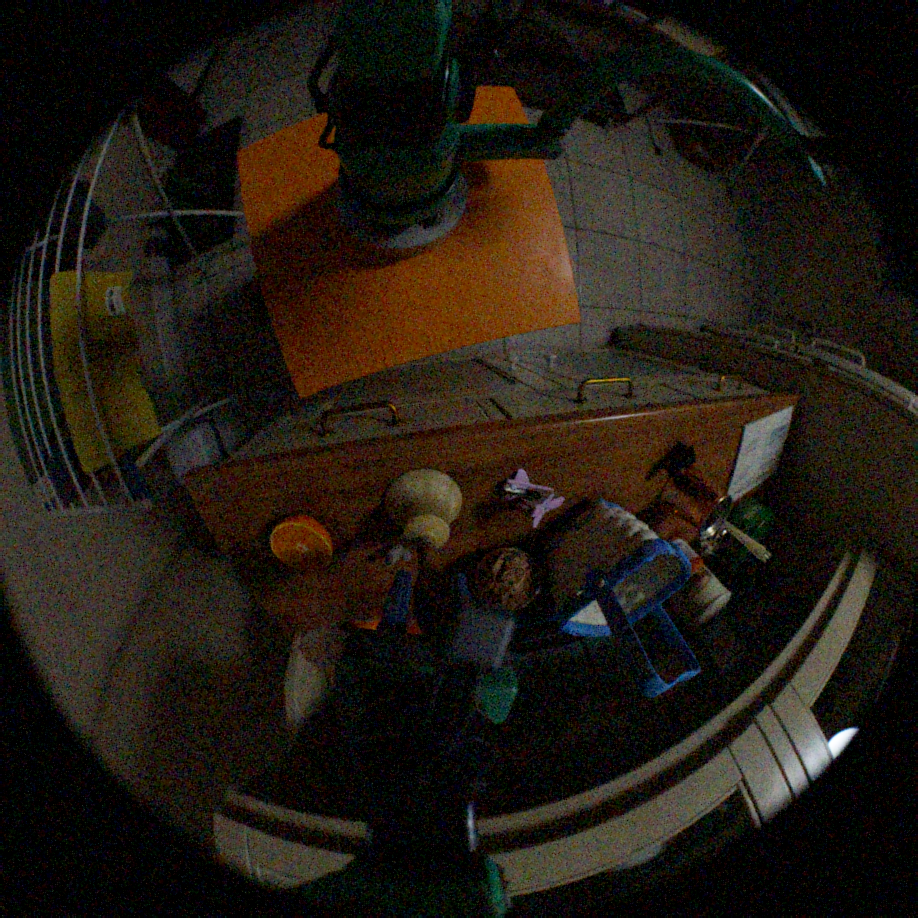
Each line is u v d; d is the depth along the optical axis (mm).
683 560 248
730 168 687
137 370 237
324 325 307
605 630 318
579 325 1106
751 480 415
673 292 1081
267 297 276
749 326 1220
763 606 366
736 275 1057
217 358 892
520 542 350
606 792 104
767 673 134
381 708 71
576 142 716
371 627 303
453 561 345
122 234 321
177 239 578
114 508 177
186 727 212
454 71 57
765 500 495
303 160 201
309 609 354
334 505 284
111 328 170
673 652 375
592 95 86
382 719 66
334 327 310
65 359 95
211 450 806
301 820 73
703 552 467
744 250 973
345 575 331
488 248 298
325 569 322
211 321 830
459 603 66
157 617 452
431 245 268
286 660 455
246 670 407
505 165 247
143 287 545
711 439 342
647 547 227
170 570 640
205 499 254
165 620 455
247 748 238
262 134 494
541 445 293
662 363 749
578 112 113
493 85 483
